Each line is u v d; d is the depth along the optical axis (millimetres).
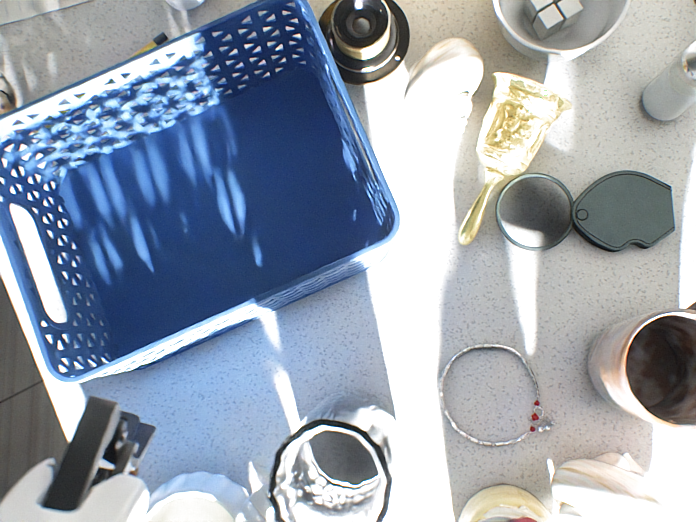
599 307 555
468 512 519
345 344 567
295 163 584
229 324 528
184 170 591
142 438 341
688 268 553
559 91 580
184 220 585
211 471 562
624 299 554
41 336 470
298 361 568
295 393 565
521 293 561
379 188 493
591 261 560
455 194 576
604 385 501
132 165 595
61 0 625
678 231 558
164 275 580
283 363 569
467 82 537
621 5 540
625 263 557
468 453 548
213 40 507
